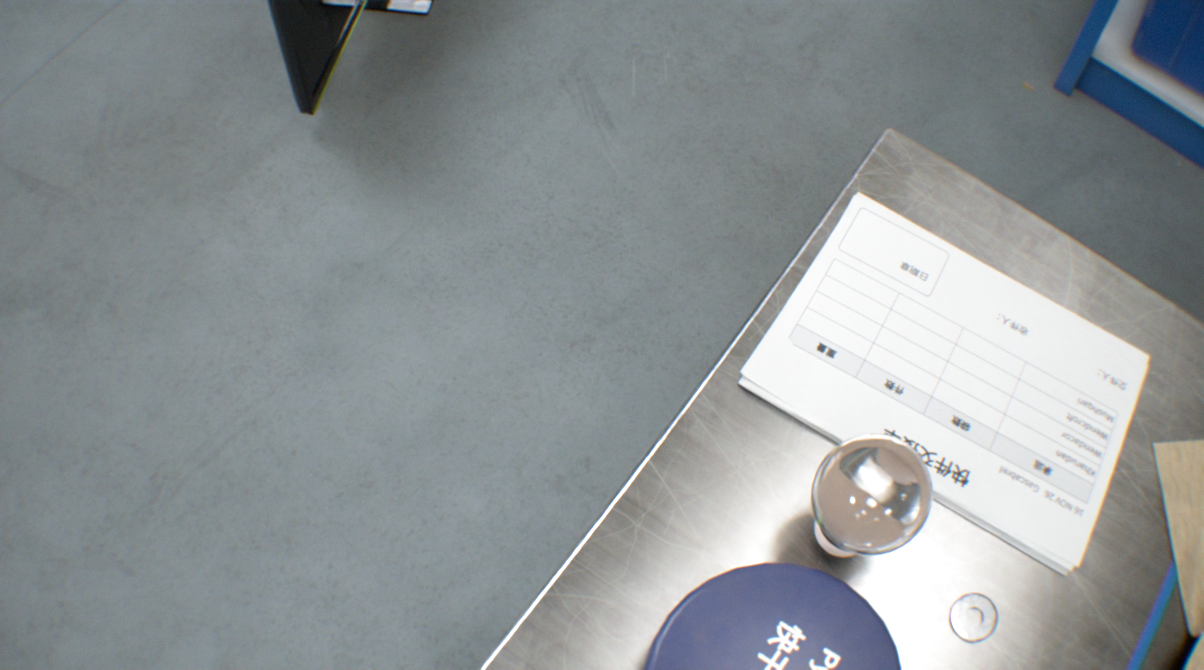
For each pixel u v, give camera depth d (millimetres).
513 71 1470
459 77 1462
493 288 1280
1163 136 1446
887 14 1566
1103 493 356
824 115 1445
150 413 1176
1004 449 367
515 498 1141
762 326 397
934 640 333
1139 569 345
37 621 1030
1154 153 1444
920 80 1492
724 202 1358
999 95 1485
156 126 1410
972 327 394
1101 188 1400
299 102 1338
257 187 1354
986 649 331
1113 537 352
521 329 1252
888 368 384
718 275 1299
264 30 1512
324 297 1267
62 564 1069
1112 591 341
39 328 1230
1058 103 1485
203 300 1260
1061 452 366
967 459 364
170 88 1449
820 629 314
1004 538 351
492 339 1243
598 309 1269
